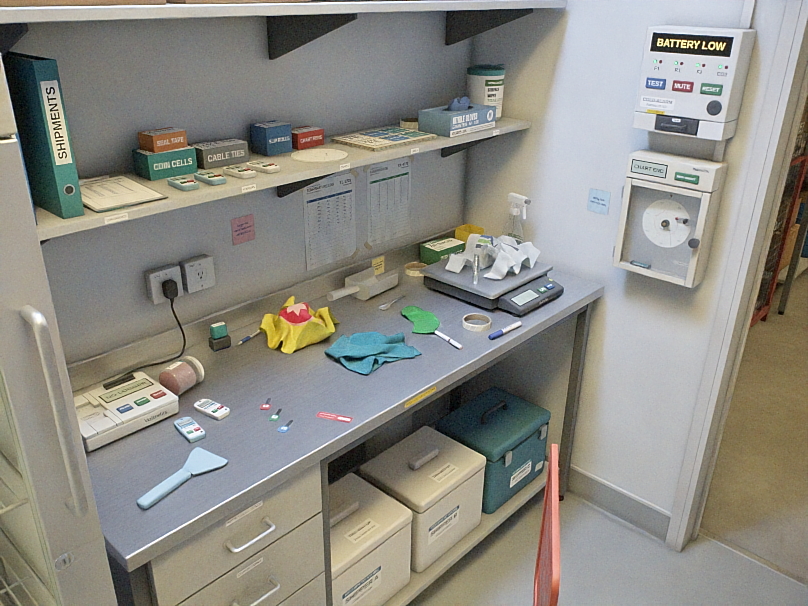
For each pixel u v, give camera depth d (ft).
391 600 6.918
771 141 6.251
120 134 5.416
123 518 4.334
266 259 6.845
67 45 4.948
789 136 6.423
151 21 5.332
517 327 6.788
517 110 7.995
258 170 5.586
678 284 6.953
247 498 4.618
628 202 7.059
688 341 7.408
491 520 7.964
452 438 8.048
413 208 8.242
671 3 6.517
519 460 8.157
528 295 7.166
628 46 6.910
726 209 6.734
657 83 6.470
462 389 9.991
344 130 7.089
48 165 4.336
